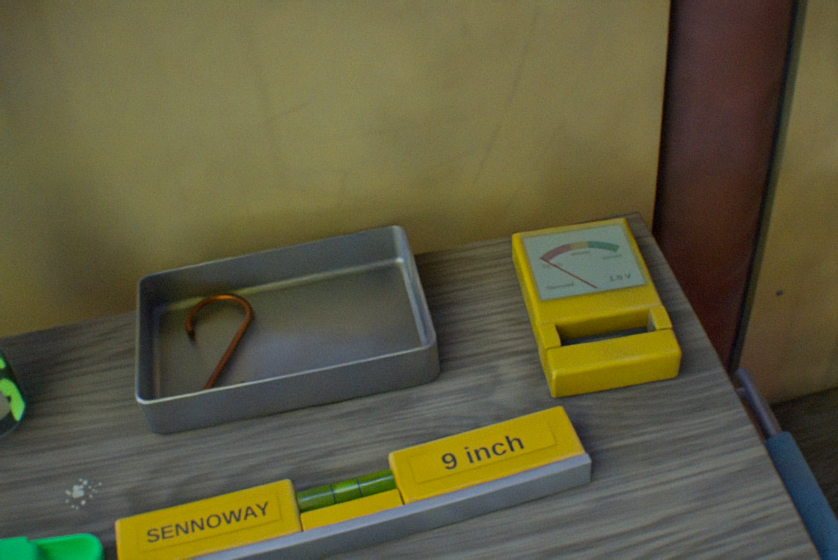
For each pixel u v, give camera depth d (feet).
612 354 1.614
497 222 2.199
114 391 1.734
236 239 2.079
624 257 1.778
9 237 1.943
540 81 1.961
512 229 2.223
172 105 1.822
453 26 1.834
